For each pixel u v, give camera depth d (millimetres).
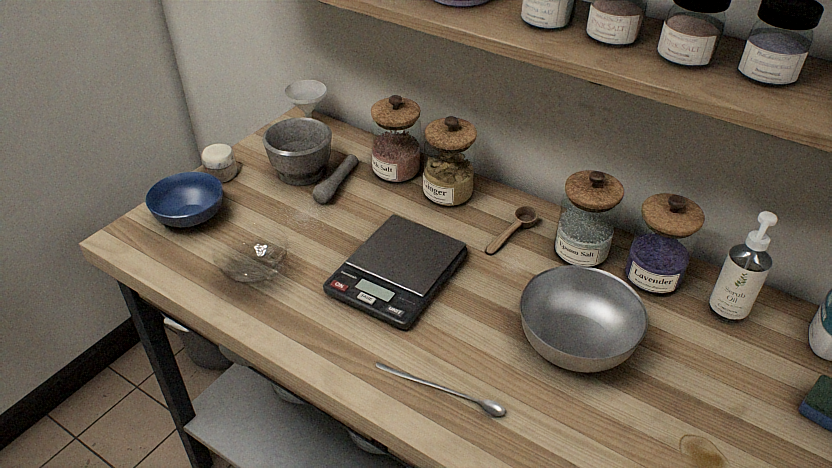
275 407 1676
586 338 1088
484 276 1196
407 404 998
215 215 1321
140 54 1746
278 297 1158
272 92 1686
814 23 837
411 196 1366
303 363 1054
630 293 1073
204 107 1893
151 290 1181
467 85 1331
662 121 1140
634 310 1069
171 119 1909
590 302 1124
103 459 1816
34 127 1583
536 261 1225
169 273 1201
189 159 2021
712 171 1138
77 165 1715
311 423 1642
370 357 1062
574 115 1230
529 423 974
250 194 1370
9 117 1525
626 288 1078
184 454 1827
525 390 1016
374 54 1424
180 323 1301
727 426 971
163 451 1834
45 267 1748
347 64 1485
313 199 1359
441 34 1043
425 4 1088
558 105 1238
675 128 1134
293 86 1523
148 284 1181
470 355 1066
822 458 933
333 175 1366
